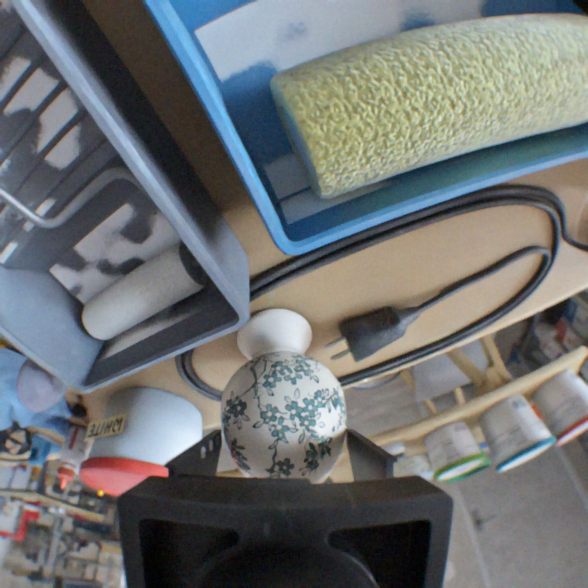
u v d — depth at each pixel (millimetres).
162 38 93
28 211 107
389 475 92
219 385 295
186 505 64
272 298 217
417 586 57
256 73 108
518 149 93
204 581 54
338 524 61
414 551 64
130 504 65
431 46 64
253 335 223
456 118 76
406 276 208
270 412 144
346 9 84
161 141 112
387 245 187
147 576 62
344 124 81
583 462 1066
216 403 322
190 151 138
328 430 146
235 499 68
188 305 178
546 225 170
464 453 433
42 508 1221
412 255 194
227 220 170
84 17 70
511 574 948
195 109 121
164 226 165
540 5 59
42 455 375
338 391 167
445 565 55
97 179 106
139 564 61
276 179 150
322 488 75
